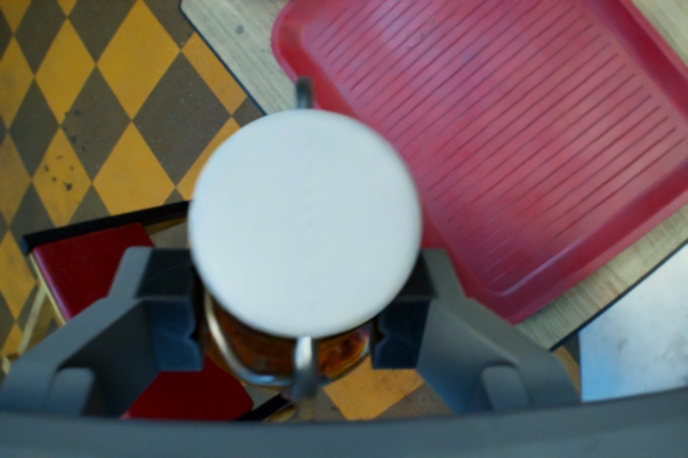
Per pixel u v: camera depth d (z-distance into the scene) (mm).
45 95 1888
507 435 57
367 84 537
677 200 414
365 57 534
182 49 1567
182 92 1582
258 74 591
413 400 1380
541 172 477
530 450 55
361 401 1444
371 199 53
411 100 520
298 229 52
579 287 477
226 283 50
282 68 555
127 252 94
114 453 50
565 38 452
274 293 51
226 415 735
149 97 1643
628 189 446
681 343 494
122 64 1684
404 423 59
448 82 503
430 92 511
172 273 90
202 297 94
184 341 91
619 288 461
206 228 51
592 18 439
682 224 431
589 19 441
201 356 95
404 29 514
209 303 94
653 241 444
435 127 514
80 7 1761
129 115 1689
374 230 53
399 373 1388
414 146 524
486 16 479
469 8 485
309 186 53
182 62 1572
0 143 2067
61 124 1854
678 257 488
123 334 81
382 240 53
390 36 521
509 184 491
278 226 52
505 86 481
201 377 746
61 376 67
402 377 1386
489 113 491
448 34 497
